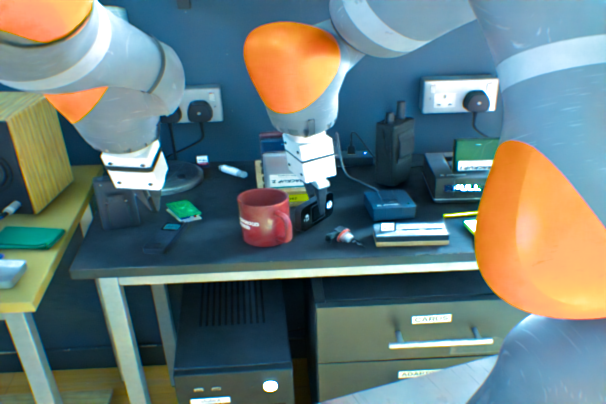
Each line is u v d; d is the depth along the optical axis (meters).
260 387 1.324
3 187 1.282
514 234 0.655
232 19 1.412
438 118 1.563
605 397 0.733
